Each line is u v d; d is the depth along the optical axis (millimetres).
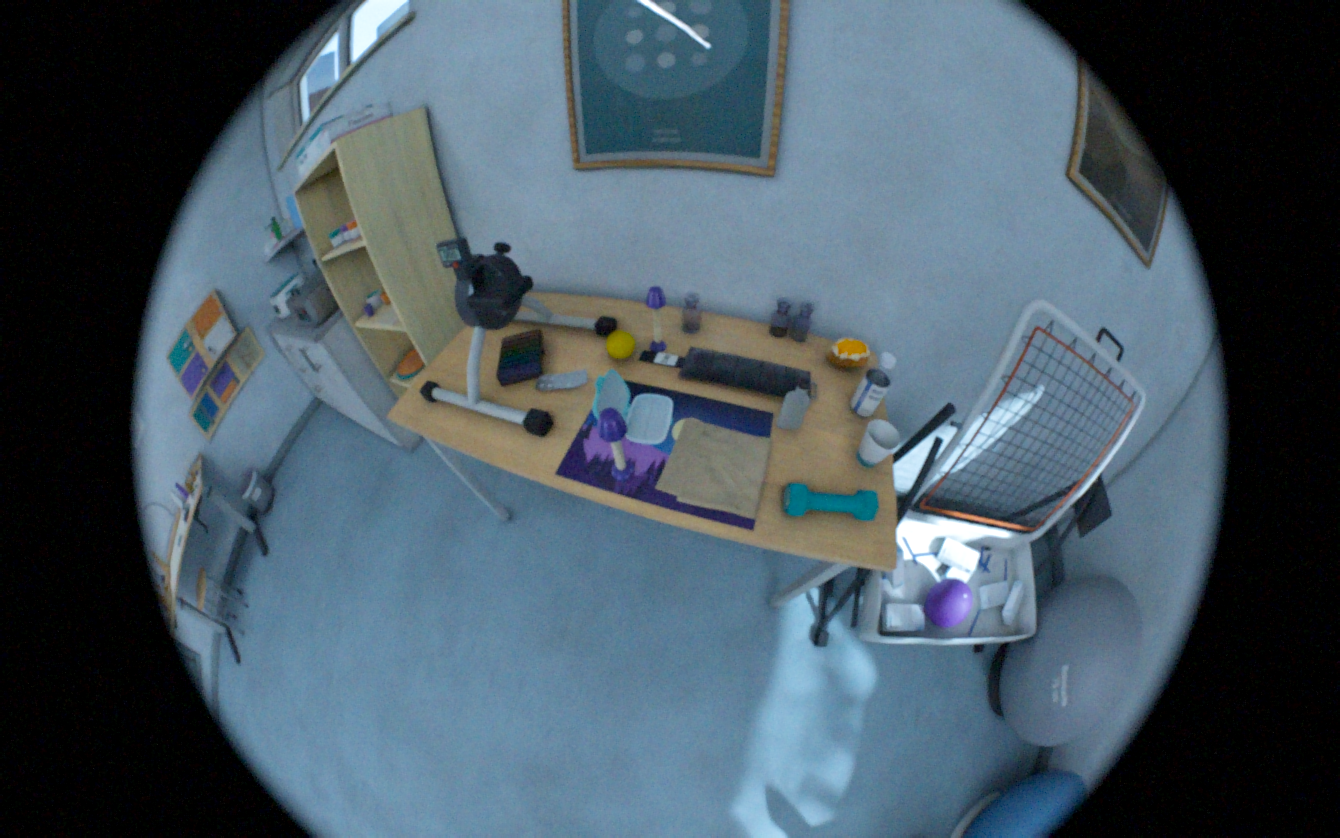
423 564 1132
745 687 925
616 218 778
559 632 1033
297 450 1449
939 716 726
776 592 1139
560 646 1001
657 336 788
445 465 1451
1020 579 771
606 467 613
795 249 720
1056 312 358
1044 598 668
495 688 867
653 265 871
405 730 651
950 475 1128
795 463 622
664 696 909
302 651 671
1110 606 304
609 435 480
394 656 850
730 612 1098
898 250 619
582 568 1191
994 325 629
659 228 777
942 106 304
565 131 590
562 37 364
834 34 273
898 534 983
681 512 561
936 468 718
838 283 749
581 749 764
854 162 503
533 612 1071
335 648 771
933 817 385
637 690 920
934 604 736
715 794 666
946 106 299
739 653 1003
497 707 821
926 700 788
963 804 366
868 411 669
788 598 941
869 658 946
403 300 780
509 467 612
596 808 610
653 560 1221
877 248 638
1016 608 694
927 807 440
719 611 1101
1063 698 278
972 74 194
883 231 600
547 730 795
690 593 1144
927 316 712
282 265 1001
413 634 934
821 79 375
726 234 744
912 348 803
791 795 637
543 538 1258
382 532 1193
